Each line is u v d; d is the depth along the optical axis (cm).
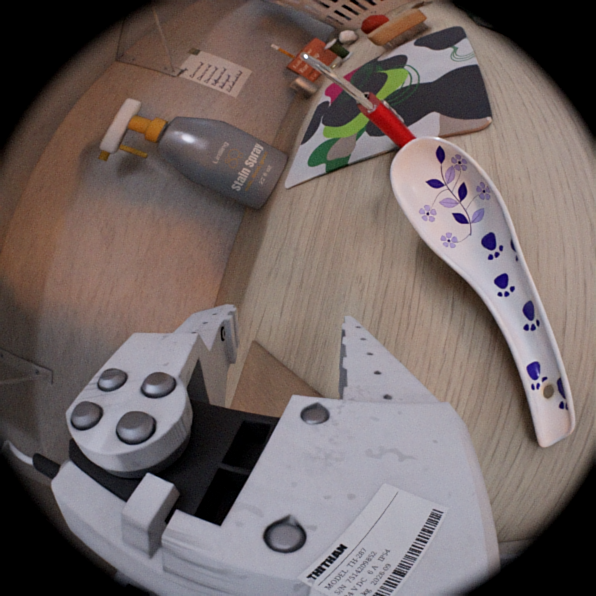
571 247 6.6
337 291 18.6
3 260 19.0
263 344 24.7
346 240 19.3
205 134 27.5
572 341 6.0
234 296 34.1
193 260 38.5
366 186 19.0
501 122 9.8
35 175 20.7
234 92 38.7
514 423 7.3
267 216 33.1
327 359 17.4
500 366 8.7
